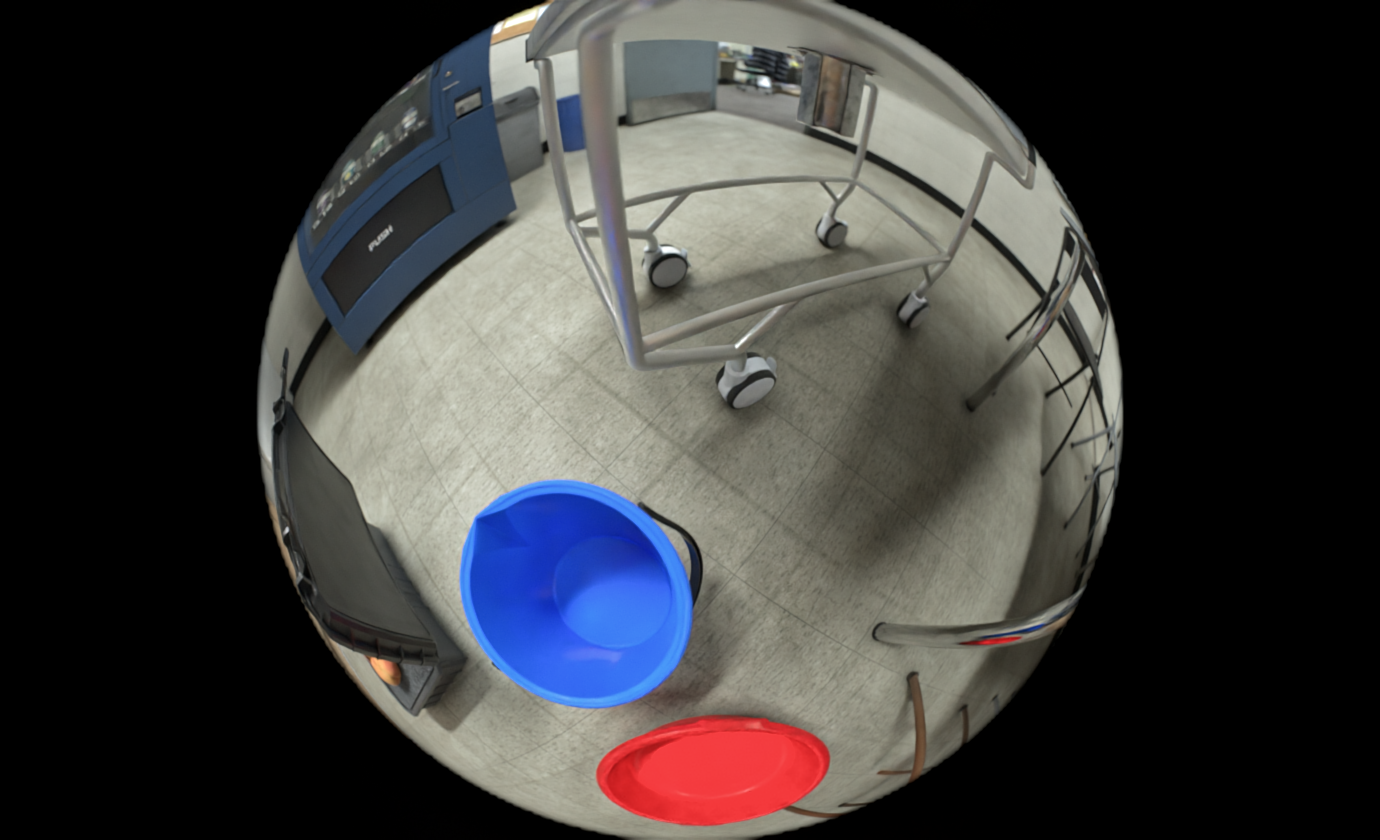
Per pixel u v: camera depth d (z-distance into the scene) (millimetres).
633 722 398
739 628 502
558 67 976
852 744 329
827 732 365
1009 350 845
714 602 526
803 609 515
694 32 212
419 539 533
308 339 719
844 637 480
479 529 332
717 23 134
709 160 1331
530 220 1069
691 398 709
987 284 1044
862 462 647
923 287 695
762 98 2891
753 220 1039
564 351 762
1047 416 710
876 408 707
